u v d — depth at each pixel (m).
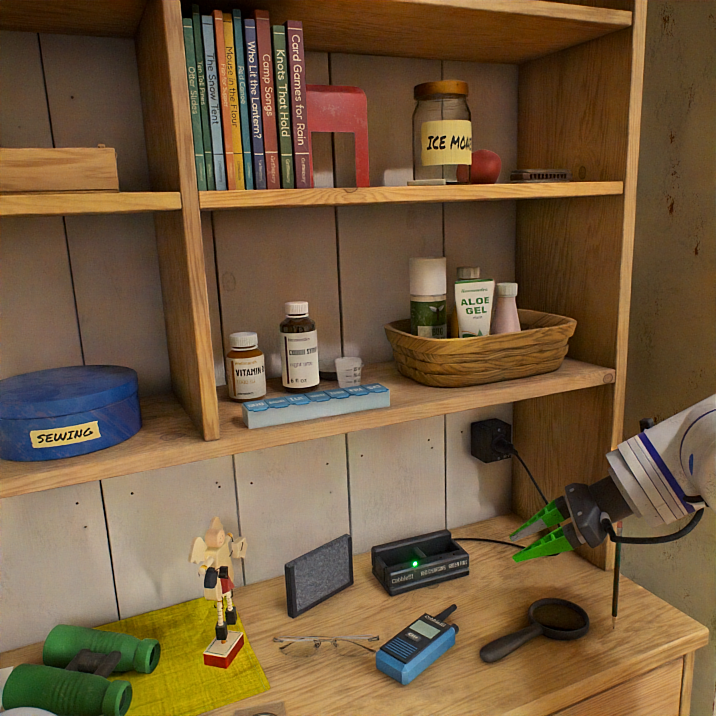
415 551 1.049
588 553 1.069
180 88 0.642
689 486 0.672
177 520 0.979
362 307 1.041
